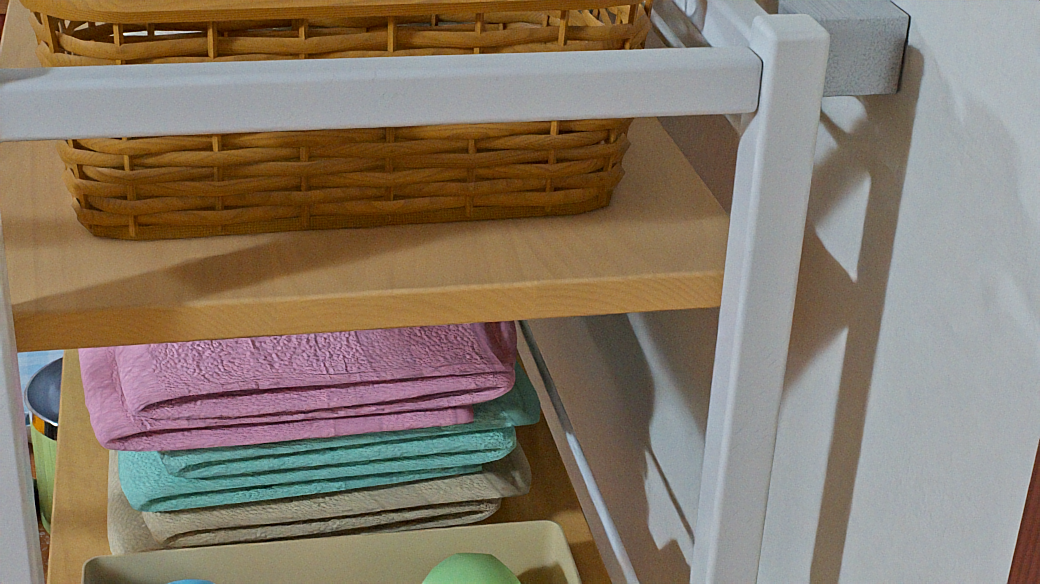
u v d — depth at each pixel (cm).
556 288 59.9
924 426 59.6
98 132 51.3
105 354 85.7
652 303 61.1
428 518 89.3
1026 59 50.9
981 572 55.9
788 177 57.1
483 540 84.6
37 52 59.4
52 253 59.8
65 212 62.9
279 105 52.2
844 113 65.0
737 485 63.1
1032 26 50.4
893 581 63.1
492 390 85.8
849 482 66.7
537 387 126.0
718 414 62.4
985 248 54.2
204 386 81.5
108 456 96.1
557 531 84.7
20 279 58.0
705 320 84.1
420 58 53.6
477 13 58.8
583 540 91.1
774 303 59.5
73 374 104.0
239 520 85.7
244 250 60.8
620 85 54.4
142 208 60.0
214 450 83.8
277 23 73.2
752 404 61.4
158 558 81.2
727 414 61.5
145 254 60.1
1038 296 51.0
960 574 57.4
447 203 63.1
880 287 62.6
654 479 95.3
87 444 97.1
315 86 52.1
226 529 86.1
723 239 63.5
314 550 82.8
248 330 58.0
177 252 60.4
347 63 52.9
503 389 85.7
